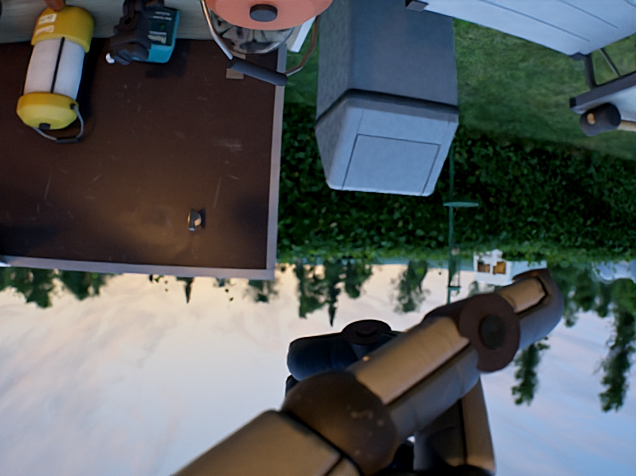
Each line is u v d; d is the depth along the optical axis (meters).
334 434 0.058
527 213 3.394
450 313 0.076
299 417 0.061
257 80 0.633
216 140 0.617
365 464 0.058
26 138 0.550
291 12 0.262
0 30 0.498
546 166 3.582
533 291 0.081
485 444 0.068
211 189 0.613
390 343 0.074
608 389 46.185
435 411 0.067
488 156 3.449
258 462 0.053
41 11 0.473
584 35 0.667
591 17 0.601
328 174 1.380
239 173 0.623
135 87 0.592
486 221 3.286
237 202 0.621
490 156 3.459
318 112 1.534
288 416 0.061
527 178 3.512
